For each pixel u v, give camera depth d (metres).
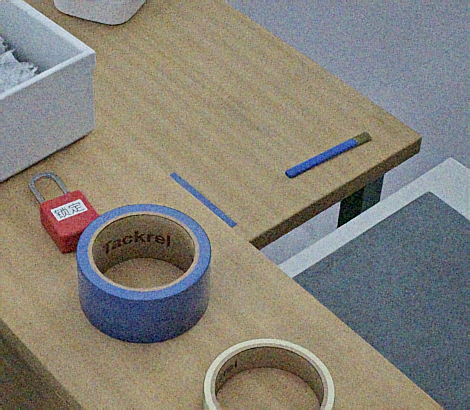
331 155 1.507
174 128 1.563
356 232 1.419
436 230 1.311
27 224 0.966
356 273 1.272
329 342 0.869
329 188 1.473
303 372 0.840
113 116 1.585
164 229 0.906
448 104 2.820
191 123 1.569
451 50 2.970
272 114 1.575
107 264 0.923
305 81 1.622
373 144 1.527
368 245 1.300
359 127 1.551
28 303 0.908
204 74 1.640
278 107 1.585
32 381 0.907
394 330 1.215
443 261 1.278
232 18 1.730
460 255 1.283
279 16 3.091
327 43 3.003
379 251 1.293
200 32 1.709
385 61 2.944
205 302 0.886
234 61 1.658
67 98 0.987
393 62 2.940
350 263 1.282
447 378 1.169
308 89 1.609
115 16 1.711
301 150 1.524
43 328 0.890
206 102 1.598
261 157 1.517
